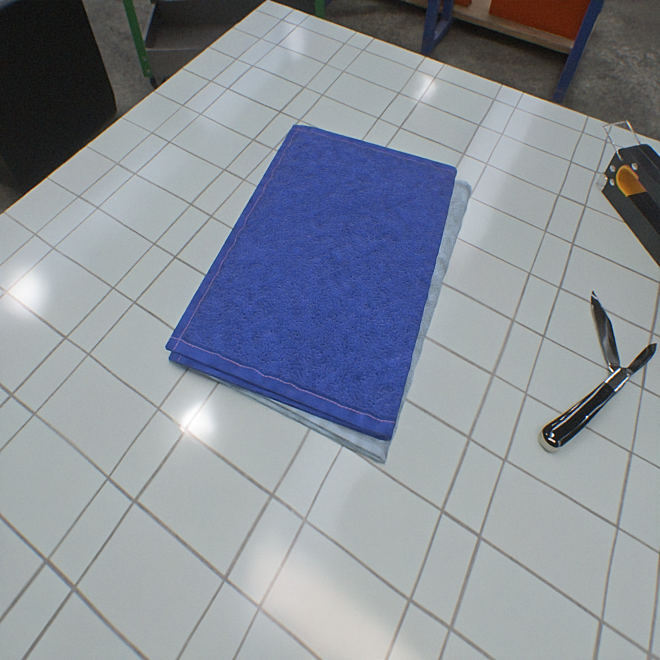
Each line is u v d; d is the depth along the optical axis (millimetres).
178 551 294
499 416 345
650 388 358
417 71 583
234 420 340
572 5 1829
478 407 348
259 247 407
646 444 335
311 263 398
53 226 438
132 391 351
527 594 284
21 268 411
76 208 451
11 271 410
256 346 355
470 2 2070
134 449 328
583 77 1896
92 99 1599
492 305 397
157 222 443
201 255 422
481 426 341
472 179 480
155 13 1867
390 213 431
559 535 302
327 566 291
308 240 412
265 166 486
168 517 305
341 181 453
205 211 451
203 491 314
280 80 569
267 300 378
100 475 318
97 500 310
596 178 483
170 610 277
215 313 370
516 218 452
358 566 291
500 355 372
